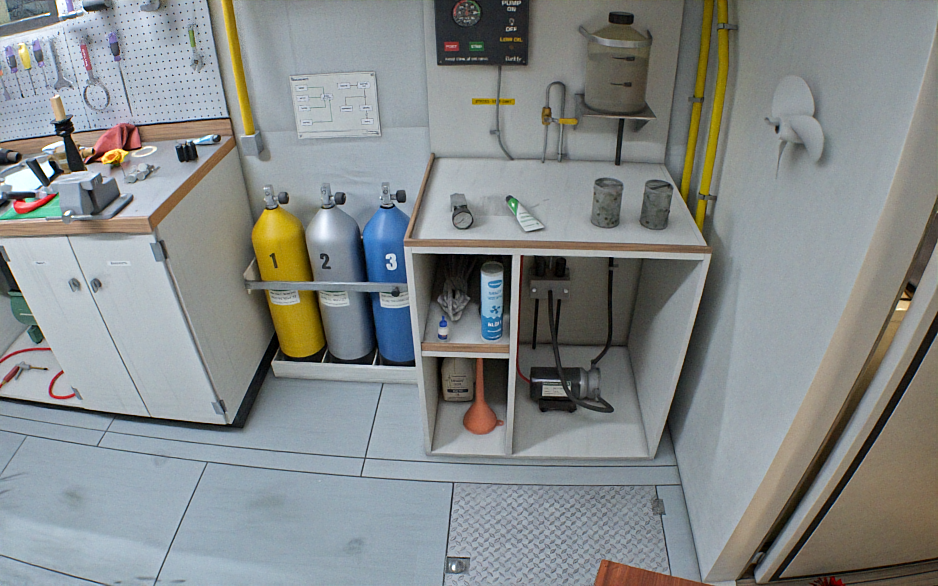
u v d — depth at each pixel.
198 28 1.615
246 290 2.006
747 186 1.309
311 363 2.139
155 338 1.649
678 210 1.538
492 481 1.788
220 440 1.924
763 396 1.196
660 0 1.498
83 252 1.473
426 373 1.728
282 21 1.617
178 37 1.632
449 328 1.686
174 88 1.736
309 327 2.088
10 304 2.089
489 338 1.618
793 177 1.067
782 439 1.087
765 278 1.210
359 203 1.983
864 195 0.815
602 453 1.840
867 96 0.785
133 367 1.738
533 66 1.649
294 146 1.867
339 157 1.883
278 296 1.974
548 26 1.574
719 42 1.325
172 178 1.571
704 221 1.635
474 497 1.740
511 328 1.534
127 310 1.590
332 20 1.612
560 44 1.603
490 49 1.561
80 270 1.514
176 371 1.729
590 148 1.791
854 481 1.125
